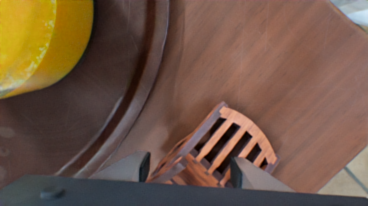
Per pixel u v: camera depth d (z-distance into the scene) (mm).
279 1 199
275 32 203
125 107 210
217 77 211
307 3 198
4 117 228
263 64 207
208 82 213
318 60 203
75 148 226
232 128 216
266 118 213
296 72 206
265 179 150
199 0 204
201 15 206
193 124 219
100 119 221
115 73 214
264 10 201
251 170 165
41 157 230
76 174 220
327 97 206
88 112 221
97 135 222
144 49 206
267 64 207
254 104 212
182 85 215
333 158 213
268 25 202
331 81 204
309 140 212
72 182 98
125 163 163
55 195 85
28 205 80
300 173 217
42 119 225
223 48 208
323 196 100
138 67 209
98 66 214
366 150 902
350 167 915
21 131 228
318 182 217
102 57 213
